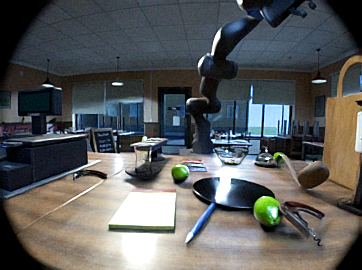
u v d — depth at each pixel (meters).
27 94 0.614
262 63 4.797
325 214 0.299
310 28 2.687
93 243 0.223
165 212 0.305
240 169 0.628
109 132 3.642
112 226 0.262
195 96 5.496
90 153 0.866
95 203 0.341
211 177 0.512
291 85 5.108
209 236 0.252
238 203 0.337
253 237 0.247
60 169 0.497
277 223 0.249
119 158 0.770
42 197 0.344
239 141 3.187
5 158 0.411
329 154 0.498
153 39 3.524
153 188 0.435
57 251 0.196
